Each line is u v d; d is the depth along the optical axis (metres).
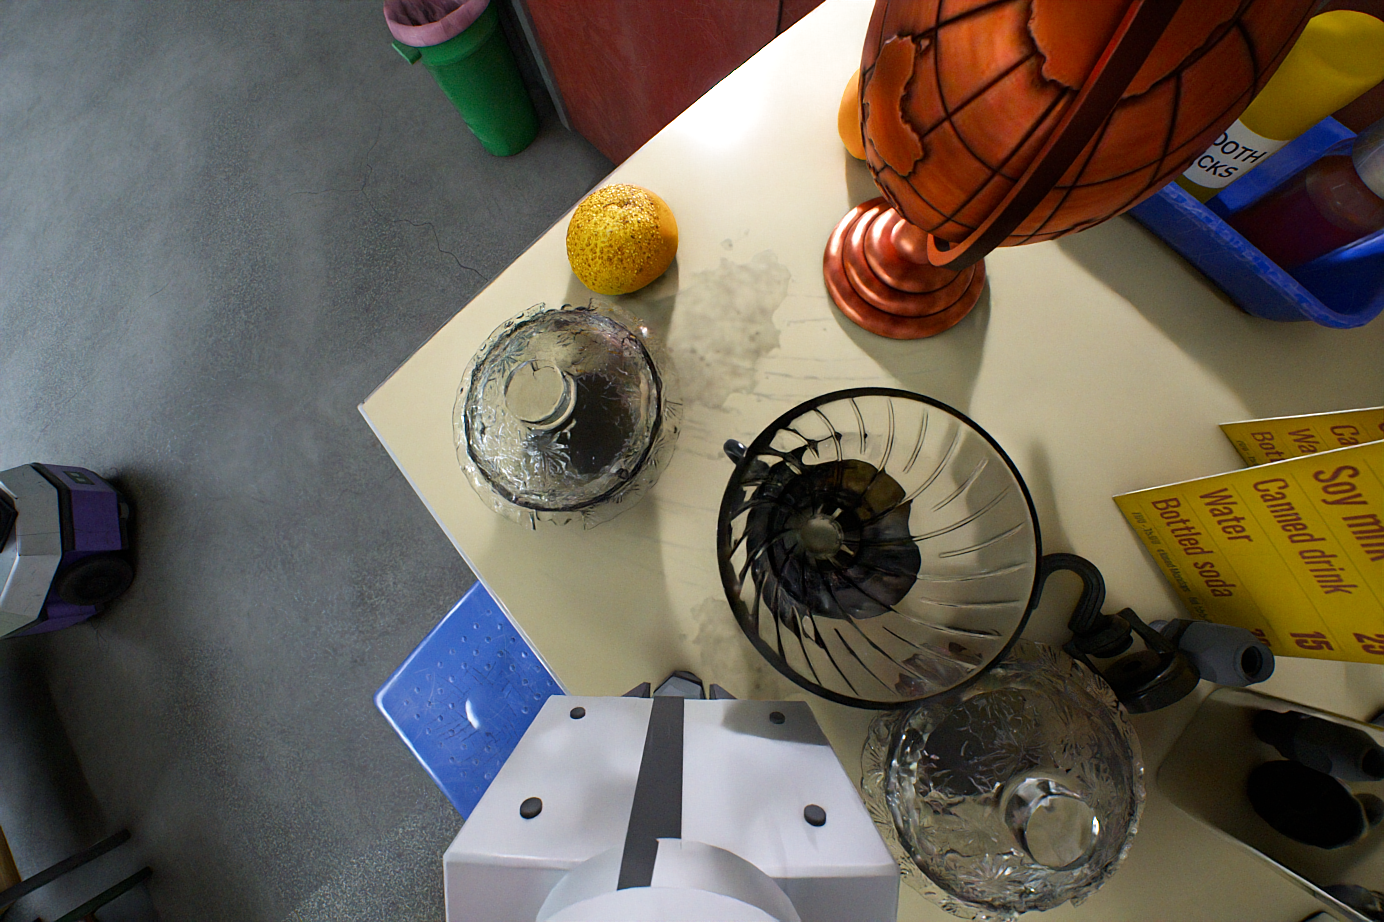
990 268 0.238
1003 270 0.237
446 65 0.863
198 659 1.055
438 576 1.006
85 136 1.426
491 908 0.085
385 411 0.269
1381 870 0.117
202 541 1.099
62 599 0.968
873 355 0.239
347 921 0.923
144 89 1.414
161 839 1.003
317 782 0.974
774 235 0.255
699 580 0.234
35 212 1.405
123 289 1.271
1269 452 0.192
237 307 1.190
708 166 0.266
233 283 1.205
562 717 0.146
